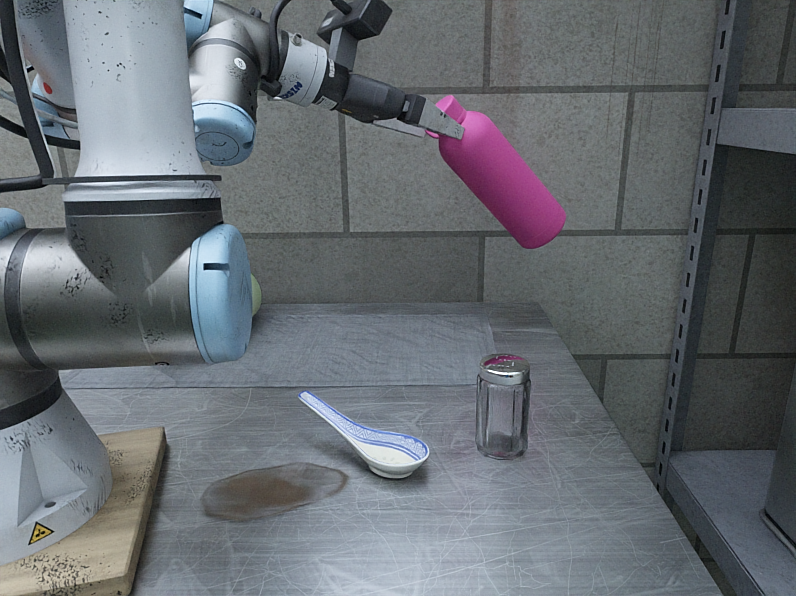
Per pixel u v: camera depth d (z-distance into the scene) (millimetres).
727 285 898
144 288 335
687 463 934
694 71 801
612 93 810
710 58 796
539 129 826
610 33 786
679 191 853
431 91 810
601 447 513
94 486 407
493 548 398
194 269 339
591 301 906
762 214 863
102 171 329
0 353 340
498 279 895
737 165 841
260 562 388
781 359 937
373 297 904
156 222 332
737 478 895
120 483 441
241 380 643
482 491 457
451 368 667
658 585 366
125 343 344
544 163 840
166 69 337
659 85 807
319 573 378
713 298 904
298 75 584
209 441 528
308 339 754
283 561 389
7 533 360
